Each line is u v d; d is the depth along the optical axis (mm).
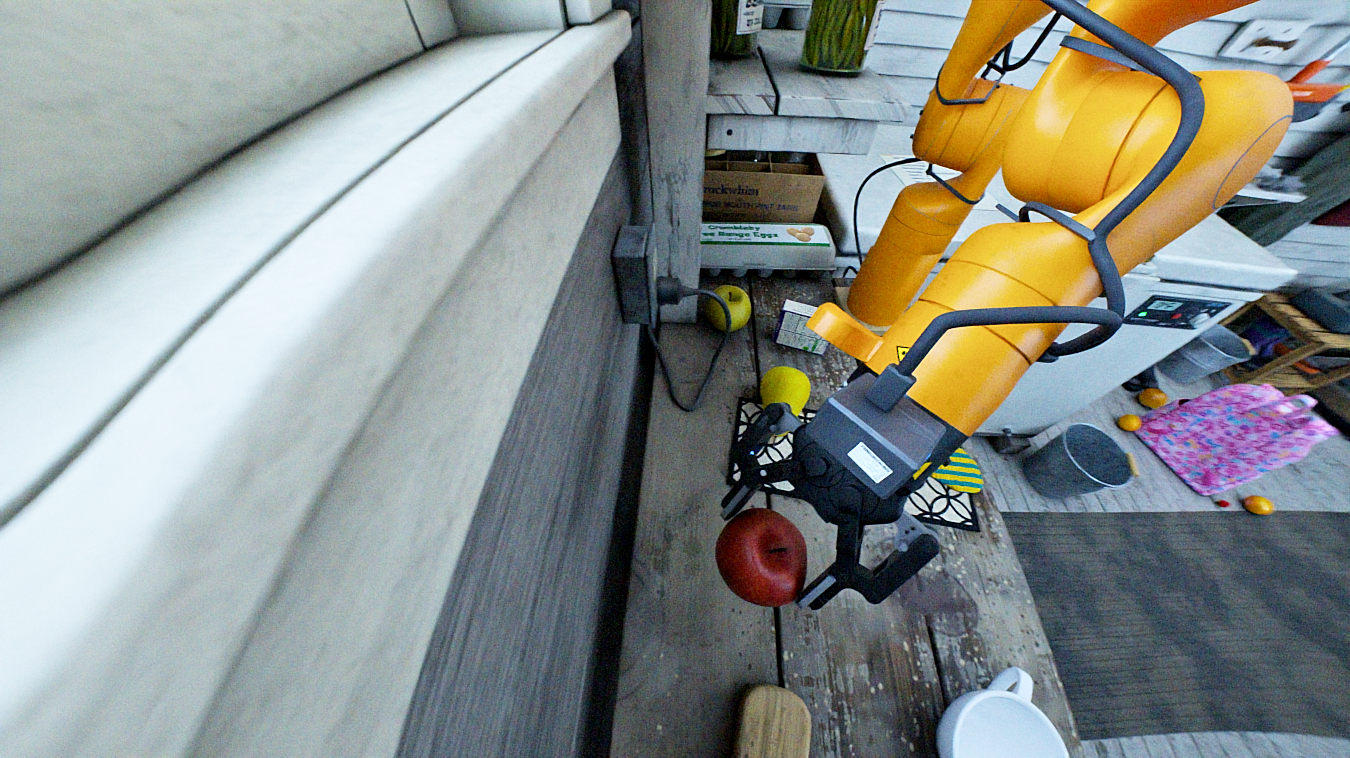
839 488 228
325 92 129
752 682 321
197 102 89
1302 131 890
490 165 96
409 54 169
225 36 92
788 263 628
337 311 57
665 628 350
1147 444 1350
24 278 62
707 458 458
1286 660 888
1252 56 762
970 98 330
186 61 84
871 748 288
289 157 96
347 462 73
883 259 495
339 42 131
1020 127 171
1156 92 126
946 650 329
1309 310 1238
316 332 53
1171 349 841
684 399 512
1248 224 1041
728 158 828
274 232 69
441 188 80
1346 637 914
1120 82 137
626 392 486
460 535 113
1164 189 124
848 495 217
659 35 295
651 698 316
